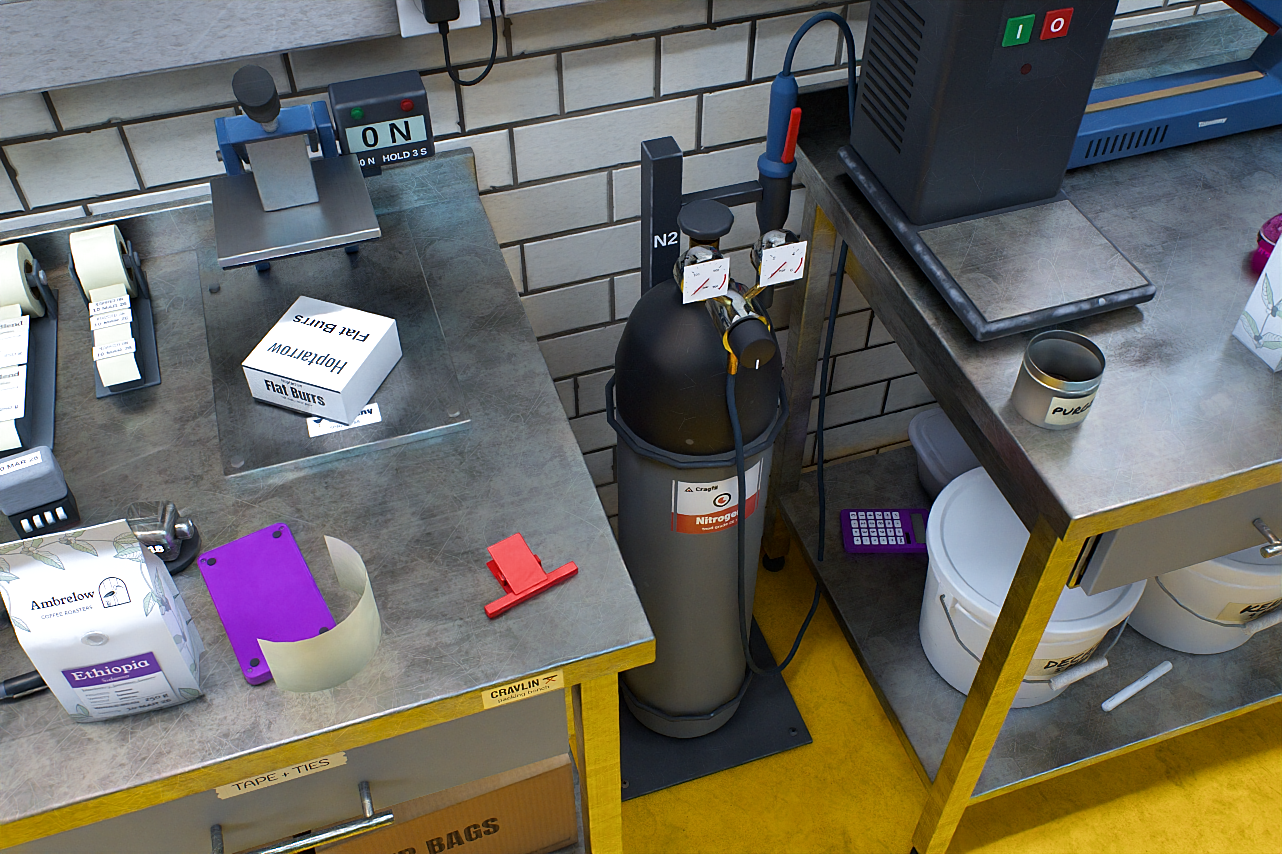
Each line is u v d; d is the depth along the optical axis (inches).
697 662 68.93
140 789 36.51
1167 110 57.90
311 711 38.00
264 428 45.83
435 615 40.52
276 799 40.47
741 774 74.69
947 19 46.31
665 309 53.51
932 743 66.66
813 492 79.20
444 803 54.62
